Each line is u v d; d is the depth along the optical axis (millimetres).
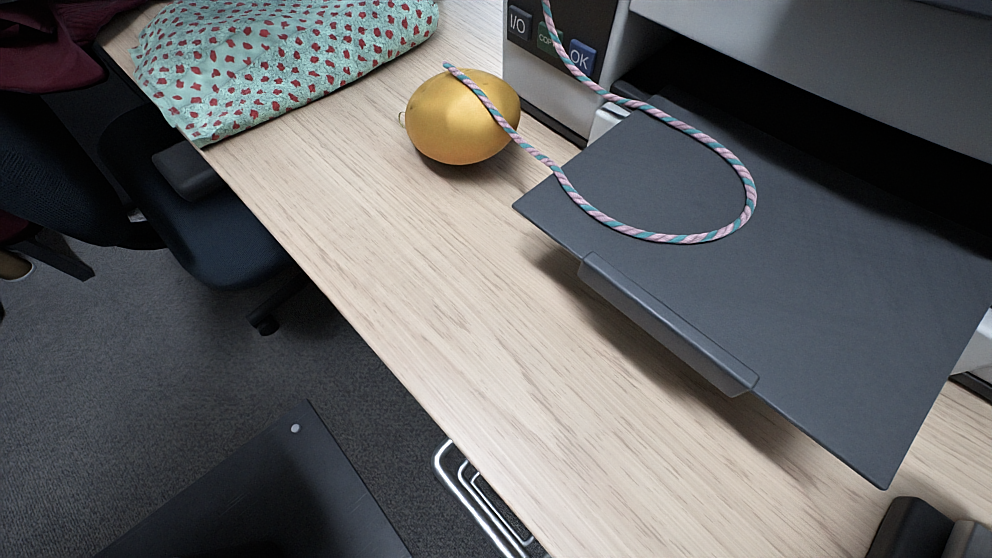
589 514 183
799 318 166
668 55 262
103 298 1068
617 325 229
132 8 371
